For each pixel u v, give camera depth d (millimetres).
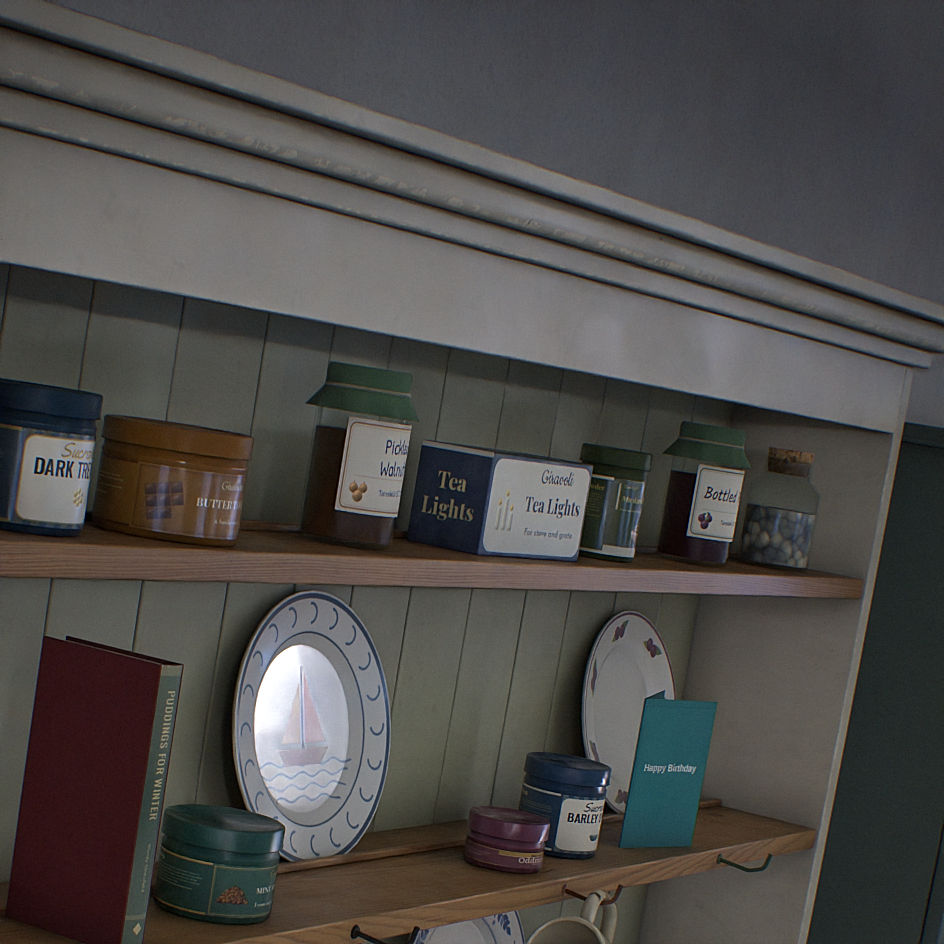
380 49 1999
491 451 1910
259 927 1733
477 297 1760
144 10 1738
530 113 2224
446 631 2205
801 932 2610
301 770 2004
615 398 2386
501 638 2295
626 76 2363
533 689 2372
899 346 2448
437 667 2206
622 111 2371
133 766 1576
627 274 1918
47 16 1240
